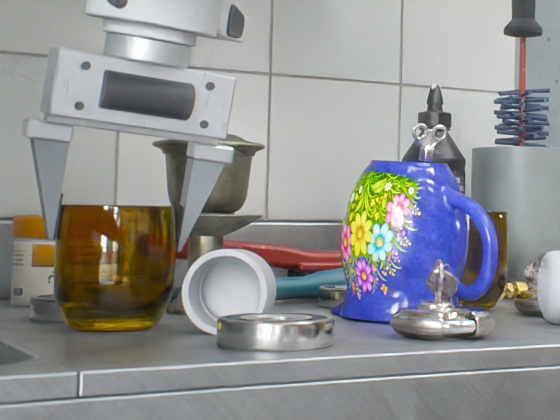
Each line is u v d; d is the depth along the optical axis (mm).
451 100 1362
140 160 1175
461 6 1375
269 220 1244
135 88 826
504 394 772
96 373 640
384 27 1322
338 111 1288
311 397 702
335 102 1286
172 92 838
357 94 1300
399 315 809
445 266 922
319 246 1259
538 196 1225
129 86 824
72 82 816
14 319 911
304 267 1134
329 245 1265
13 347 745
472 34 1381
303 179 1263
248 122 1234
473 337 803
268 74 1250
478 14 1386
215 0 844
